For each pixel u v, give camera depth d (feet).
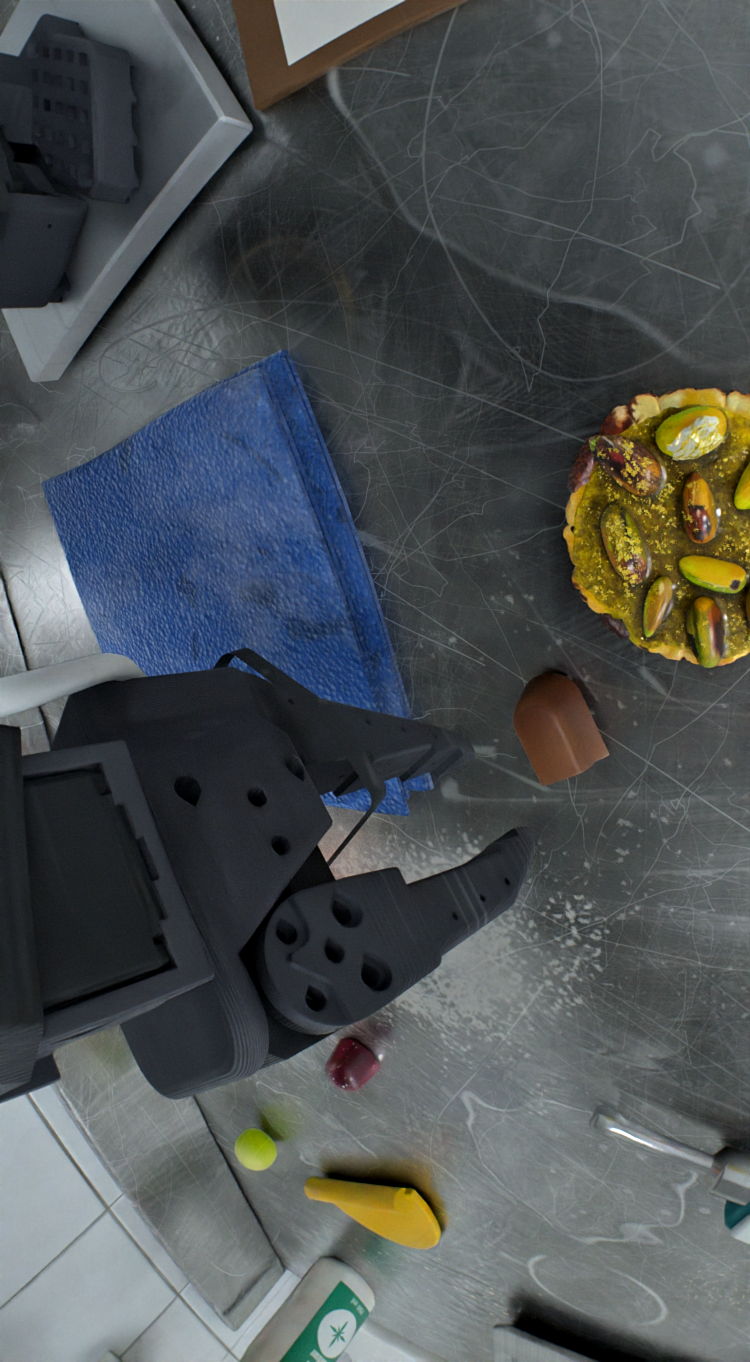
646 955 0.705
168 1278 1.717
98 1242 1.501
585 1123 0.860
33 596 1.181
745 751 0.571
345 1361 2.729
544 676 0.644
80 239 0.728
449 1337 1.554
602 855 0.696
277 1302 2.206
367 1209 1.331
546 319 0.540
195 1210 1.696
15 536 1.151
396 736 0.486
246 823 0.311
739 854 0.605
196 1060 0.278
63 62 0.574
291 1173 1.559
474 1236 1.176
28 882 0.196
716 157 0.413
